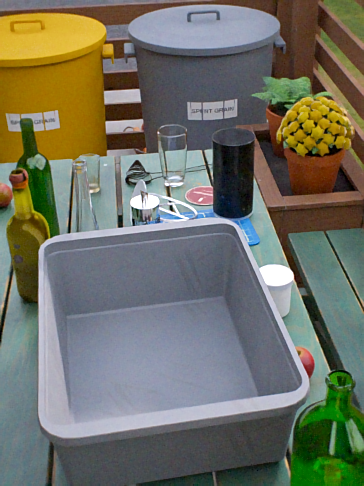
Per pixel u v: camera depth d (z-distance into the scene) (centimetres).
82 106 290.8
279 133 237.3
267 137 288.1
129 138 362.2
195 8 313.9
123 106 353.0
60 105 283.9
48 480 112.9
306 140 228.7
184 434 104.8
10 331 143.3
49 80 276.5
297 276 250.3
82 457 104.0
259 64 288.4
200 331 141.2
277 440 109.8
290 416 106.7
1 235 173.9
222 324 142.8
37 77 274.4
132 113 355.4
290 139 232.3
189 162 204.5
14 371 133.5
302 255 218.9
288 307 144.8
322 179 239.2
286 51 344.0
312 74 325.0
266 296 122.4
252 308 130.2
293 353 110.2
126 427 98.5
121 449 104.4
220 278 148.1
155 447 105.5
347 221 240.4
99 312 146.3
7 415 124.3
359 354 181.0
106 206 184.5
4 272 160.7
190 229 142.6
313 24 313.1
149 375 131.1
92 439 97.7
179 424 99.0
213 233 144.0
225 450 109.1
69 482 107.8
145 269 144.4
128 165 203.9
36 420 123.1
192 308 147.4
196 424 99.6
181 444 106.2
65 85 280.9
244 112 294.8
